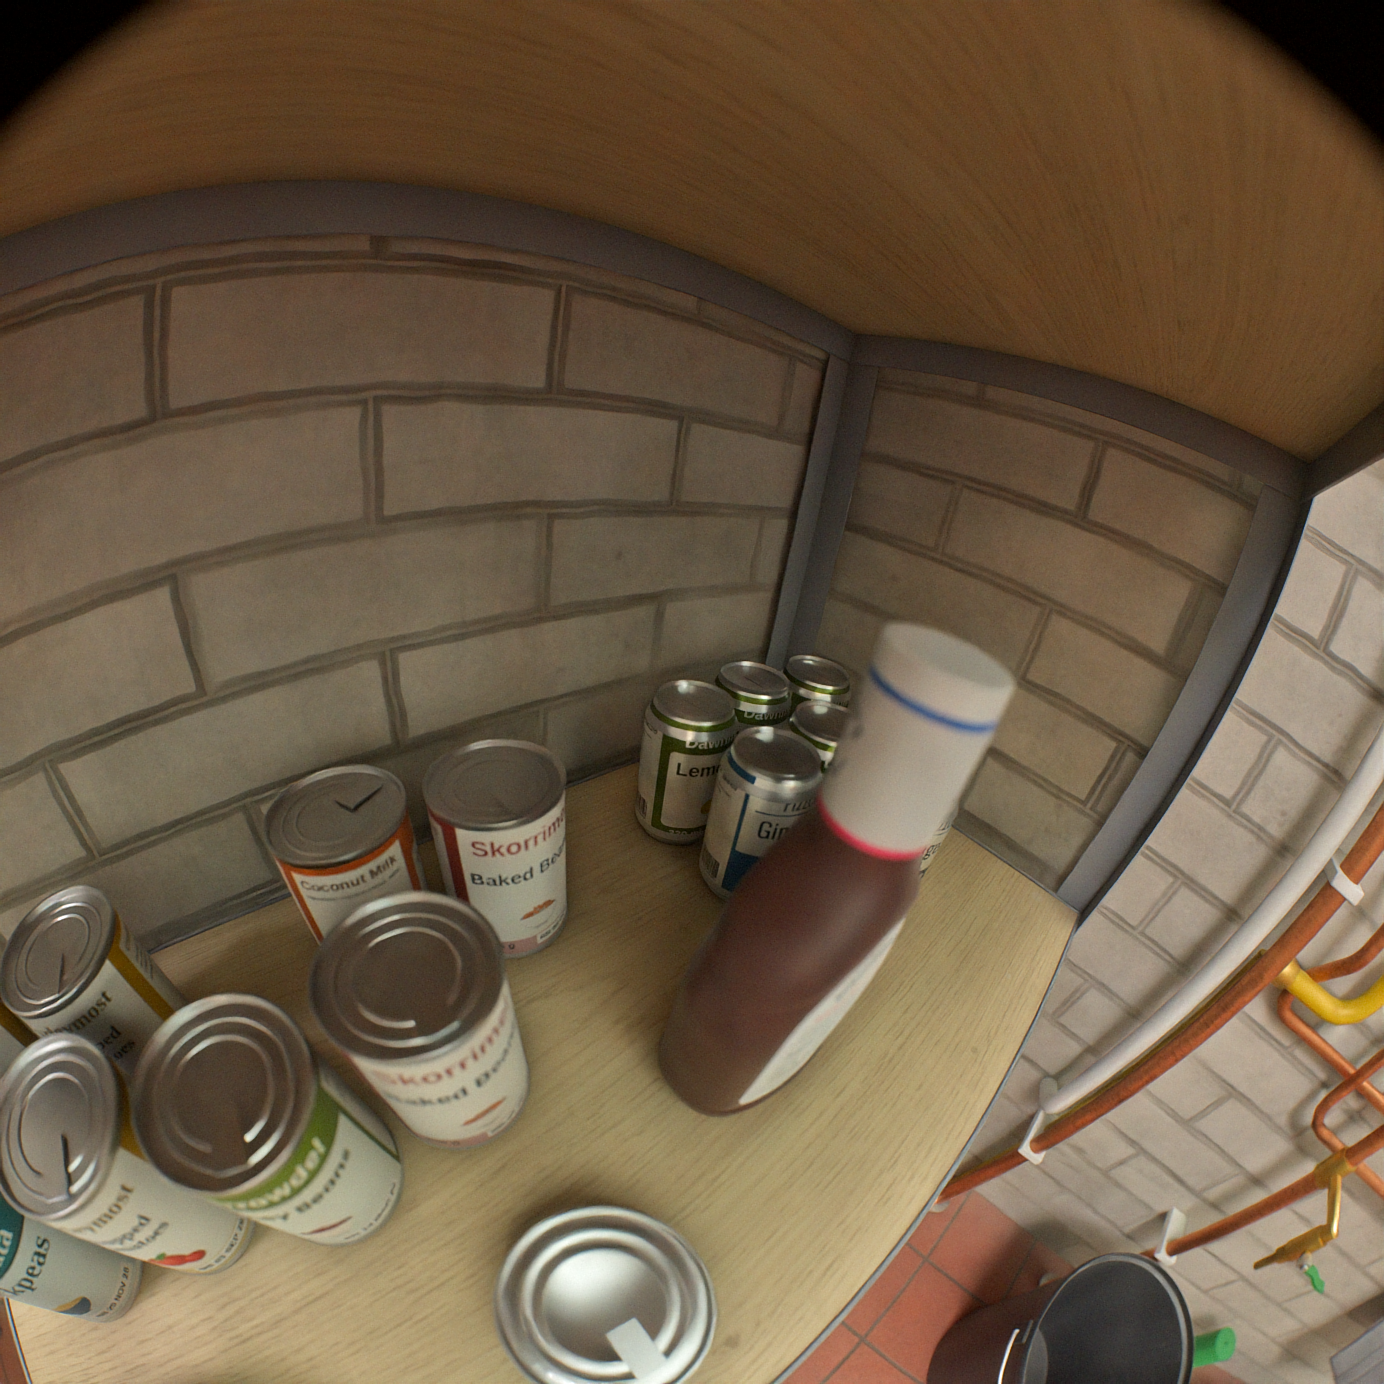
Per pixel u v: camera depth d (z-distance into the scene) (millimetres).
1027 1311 320
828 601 537
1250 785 272
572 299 233
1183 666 296
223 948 258
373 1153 163
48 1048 95
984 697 118
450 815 244
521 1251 154
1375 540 136
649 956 321
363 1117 166
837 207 148
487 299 205
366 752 316
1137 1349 254
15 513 97
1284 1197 199
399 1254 159
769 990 163
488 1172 201
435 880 342
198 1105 110
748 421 373
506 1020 186
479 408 245
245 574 208
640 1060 263
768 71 63
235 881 282
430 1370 119
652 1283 151
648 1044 272
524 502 300
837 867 160
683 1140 230
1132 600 313
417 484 249
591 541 349
